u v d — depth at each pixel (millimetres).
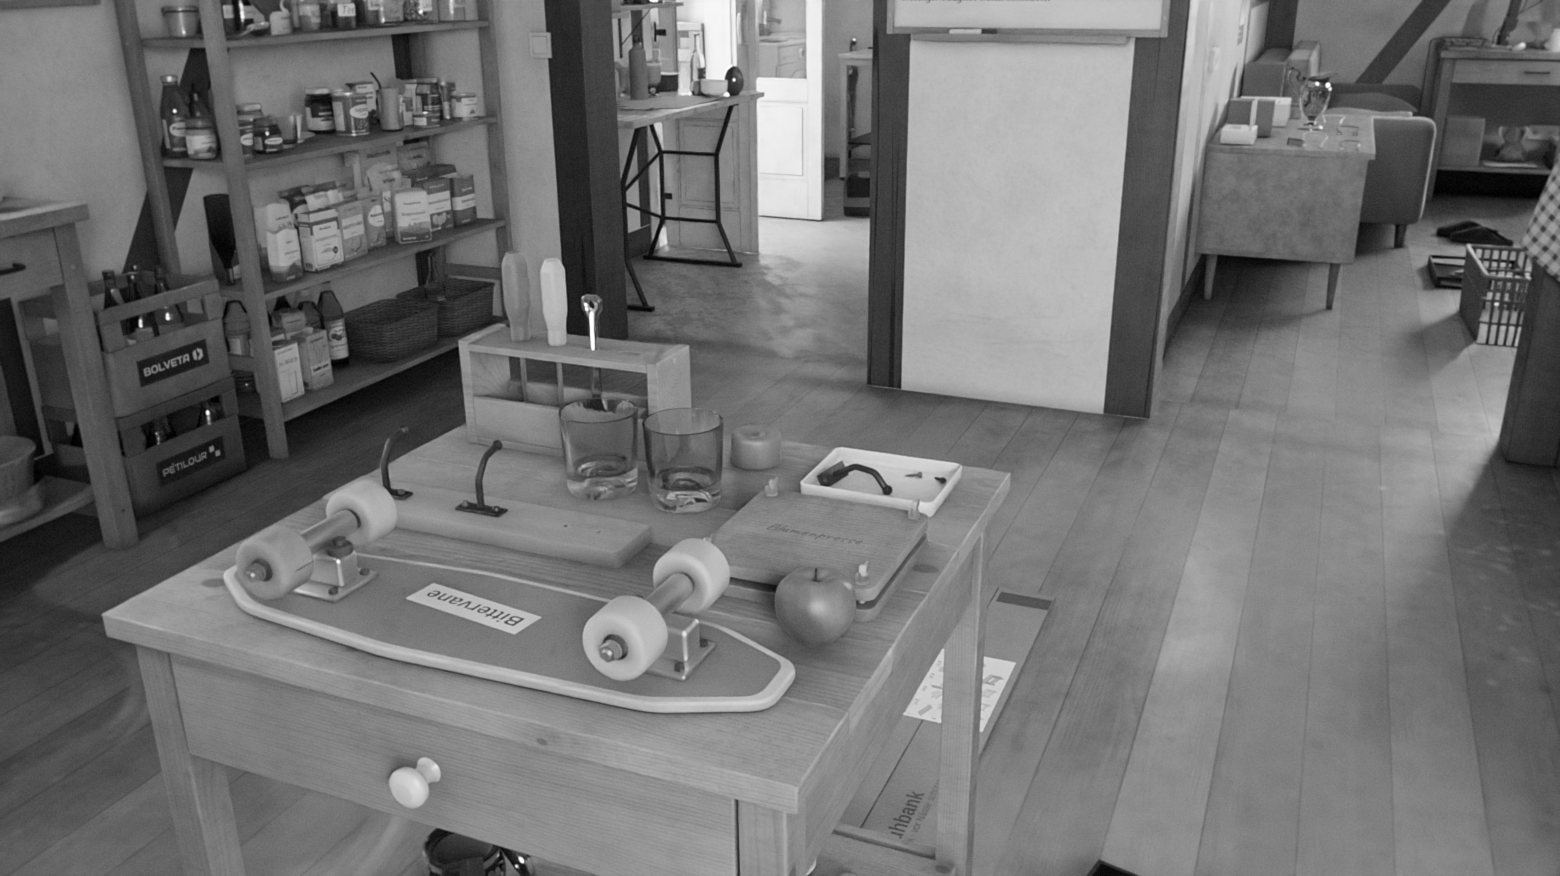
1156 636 2628
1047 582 2860
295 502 3327
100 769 2227
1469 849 1992
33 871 1976
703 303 5216
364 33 3698
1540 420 3436
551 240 4492
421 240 4112
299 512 1366
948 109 3792
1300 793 2130
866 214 6947
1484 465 3486
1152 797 2125
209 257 3712
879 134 3898
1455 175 7545
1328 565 2925
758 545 1203
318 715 1106
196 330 3317
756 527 1241
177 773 1216
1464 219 6307
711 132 5961
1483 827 2041
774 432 1473
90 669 2545
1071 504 3266
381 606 1140
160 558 3020
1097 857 1985
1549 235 3226
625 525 1283
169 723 1195
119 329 3101
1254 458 3552
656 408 1434
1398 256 5907
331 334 3960
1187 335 4709
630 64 5320
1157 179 3621
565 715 993
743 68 5790
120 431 3466
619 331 4664
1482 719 2330
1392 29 7429
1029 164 3751
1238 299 5194
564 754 984
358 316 4198
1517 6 6947
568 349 1485
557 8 4186
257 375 3546
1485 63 6846
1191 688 2440
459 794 1068
